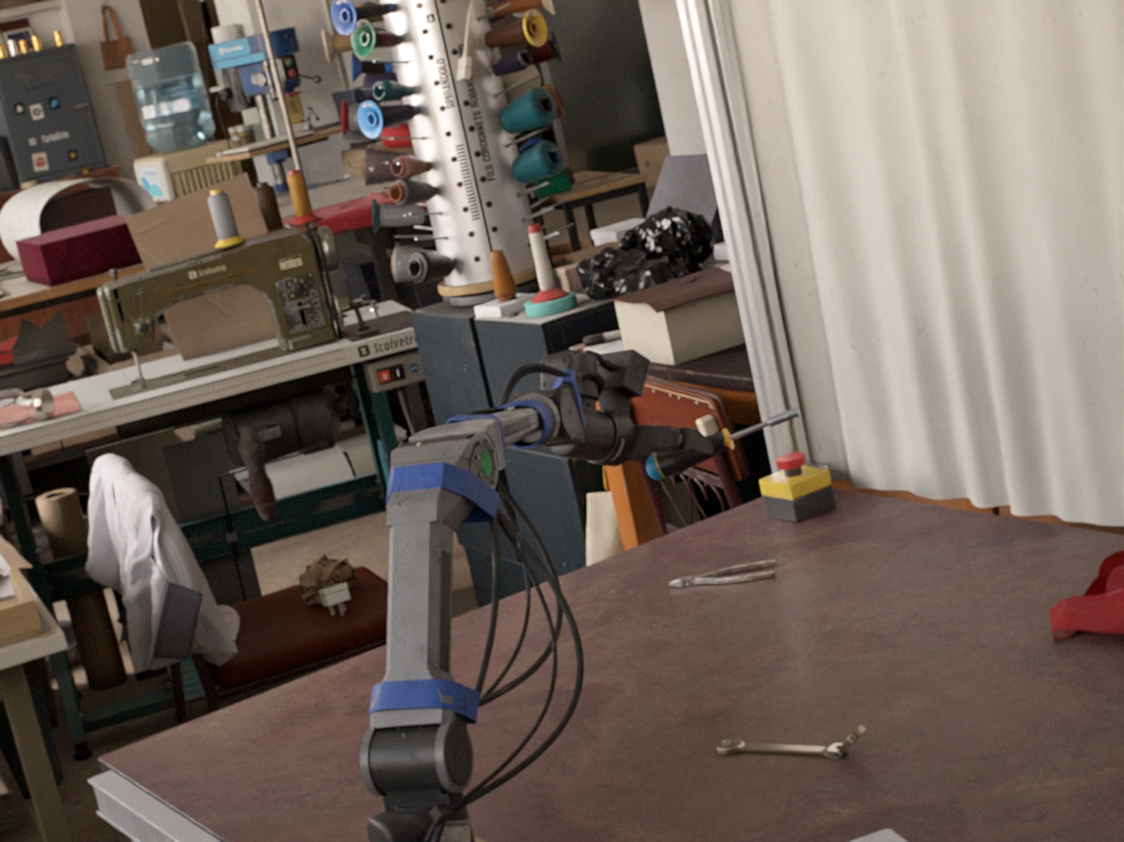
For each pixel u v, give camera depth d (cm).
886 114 255.6
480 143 430.4
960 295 254.0
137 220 491.8
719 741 204.7
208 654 354.0
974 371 256.2
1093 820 170.5
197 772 228.5
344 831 203.0
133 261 602.3
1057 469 247.7
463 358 434.9
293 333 472.6
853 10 254.5
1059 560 235.2
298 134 752.0
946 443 265.7
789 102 270.3
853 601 236.9
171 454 498.2
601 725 216.0
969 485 263.6
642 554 273.5
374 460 512.7
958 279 253.5
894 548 252.6
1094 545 237.6
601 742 211.3
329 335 473.6
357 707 238.3
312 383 469.6
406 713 179.6
